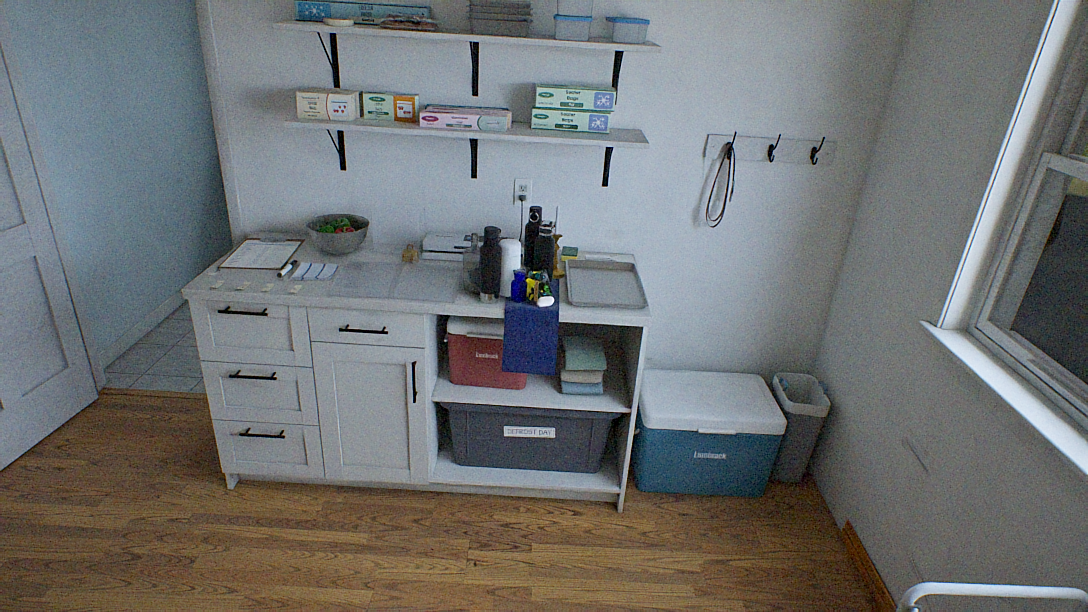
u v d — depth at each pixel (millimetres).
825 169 2611
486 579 2327
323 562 2354
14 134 2574
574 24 2402
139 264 3655
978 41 1969
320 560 2362
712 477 2741
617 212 2708
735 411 2663
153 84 3683
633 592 2312
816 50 2421
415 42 2442
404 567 2354
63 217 3055
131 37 3467
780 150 2565
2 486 2604
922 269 2186
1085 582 1481
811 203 2672
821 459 2856
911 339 2226
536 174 2647
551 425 2561
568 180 2654
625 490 2786
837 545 2569
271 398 2447
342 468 2575
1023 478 1685
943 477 2010
